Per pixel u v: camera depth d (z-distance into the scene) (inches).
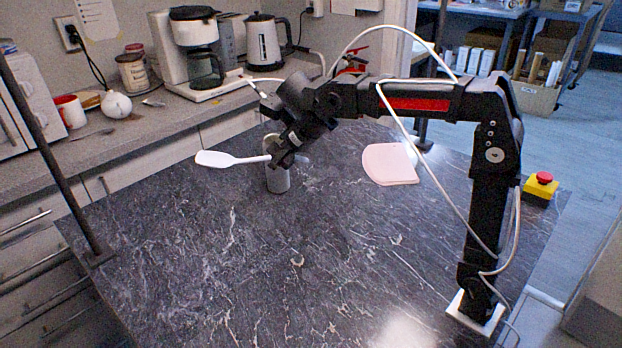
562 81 119.74
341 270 31.54
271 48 61.42
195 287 30.53
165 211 38.99
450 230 35.15
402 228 35.62
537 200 37.28
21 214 39.28
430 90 19.70
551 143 108.16
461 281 25.08
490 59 130.14
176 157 51.38
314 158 46.88
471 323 26.41
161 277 31.52
